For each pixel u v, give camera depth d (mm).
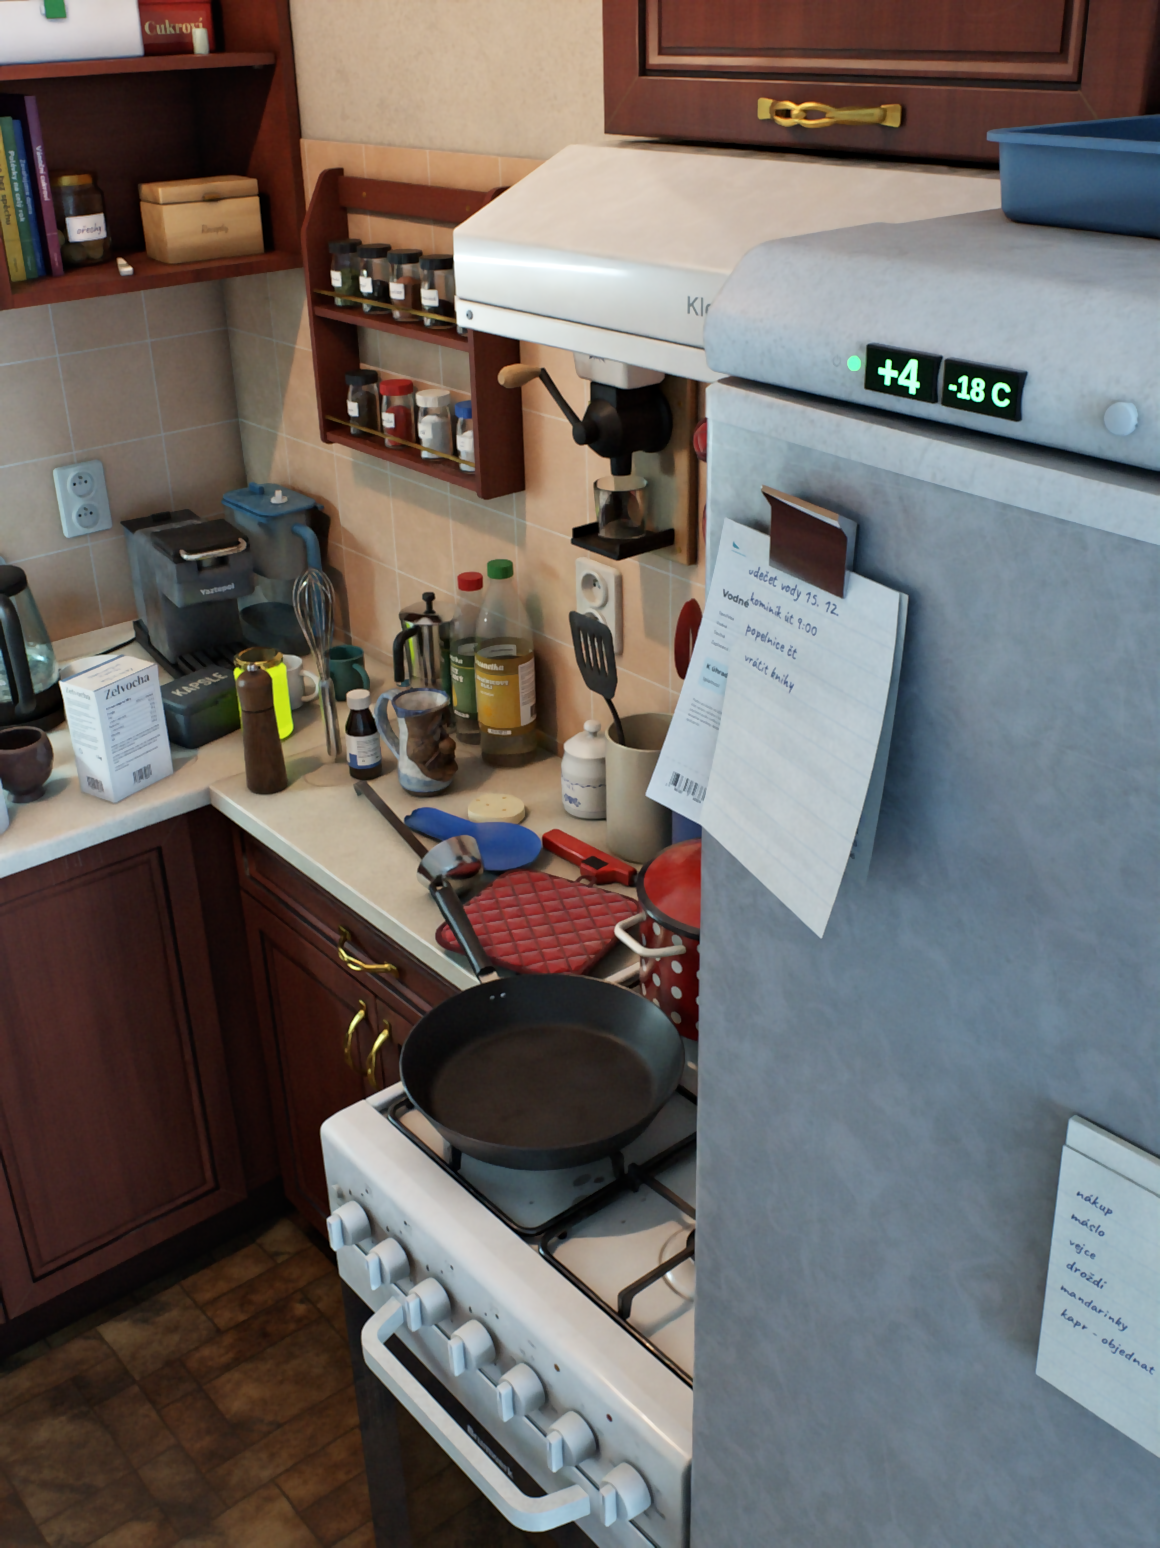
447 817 1965
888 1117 752
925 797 667
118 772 2039
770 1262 878
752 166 1085
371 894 1826
